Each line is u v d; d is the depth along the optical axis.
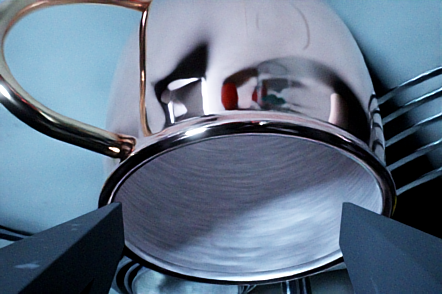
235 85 0.127
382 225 0.092
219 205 0.207
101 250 0.096
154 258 0.172
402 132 0.215
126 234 0.164
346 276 1.387
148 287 0.298
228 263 0.187
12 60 0.223
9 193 0.300
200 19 0.143
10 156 0.274
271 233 0.197
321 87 0.131
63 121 0.132
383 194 0.142
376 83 0.239
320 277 1.408
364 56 0.226
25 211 0.316
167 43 0.142
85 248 0.088
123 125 0.139
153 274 0.306
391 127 0.263
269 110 0.124
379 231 0.089
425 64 0.231
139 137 0.132
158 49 0.143
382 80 0.238
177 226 0.193
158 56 0.141
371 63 0.229
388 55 0.226
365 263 0.095
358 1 0.204
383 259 0.087
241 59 0.131
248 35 0.136
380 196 0.144
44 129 0.131
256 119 0.119
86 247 0.088
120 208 0.106
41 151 0.271
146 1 0.183
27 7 0.150
